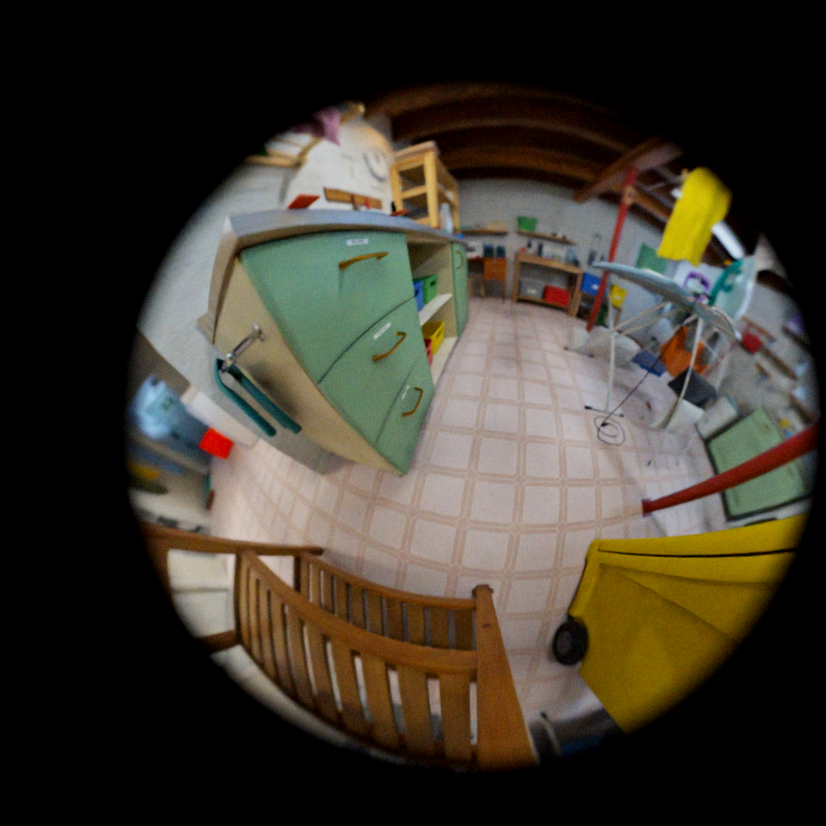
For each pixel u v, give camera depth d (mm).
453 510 652
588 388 1039
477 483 717
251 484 556
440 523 619
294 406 303
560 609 341
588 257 1235
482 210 996
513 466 755
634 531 476
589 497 635
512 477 726
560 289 1858
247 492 504
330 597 245
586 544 508
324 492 650
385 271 262
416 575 477
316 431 443
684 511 413
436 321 1080
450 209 787
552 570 467
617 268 366
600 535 517
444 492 696
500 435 845
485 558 530
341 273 155
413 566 501
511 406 944
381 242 193
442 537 584
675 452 678
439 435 852
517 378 1073
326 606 213
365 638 91
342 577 306
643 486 604
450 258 657
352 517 599
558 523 589
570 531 559
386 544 547
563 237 1044
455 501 674
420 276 767
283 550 245
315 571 293
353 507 628
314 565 301
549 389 1021
